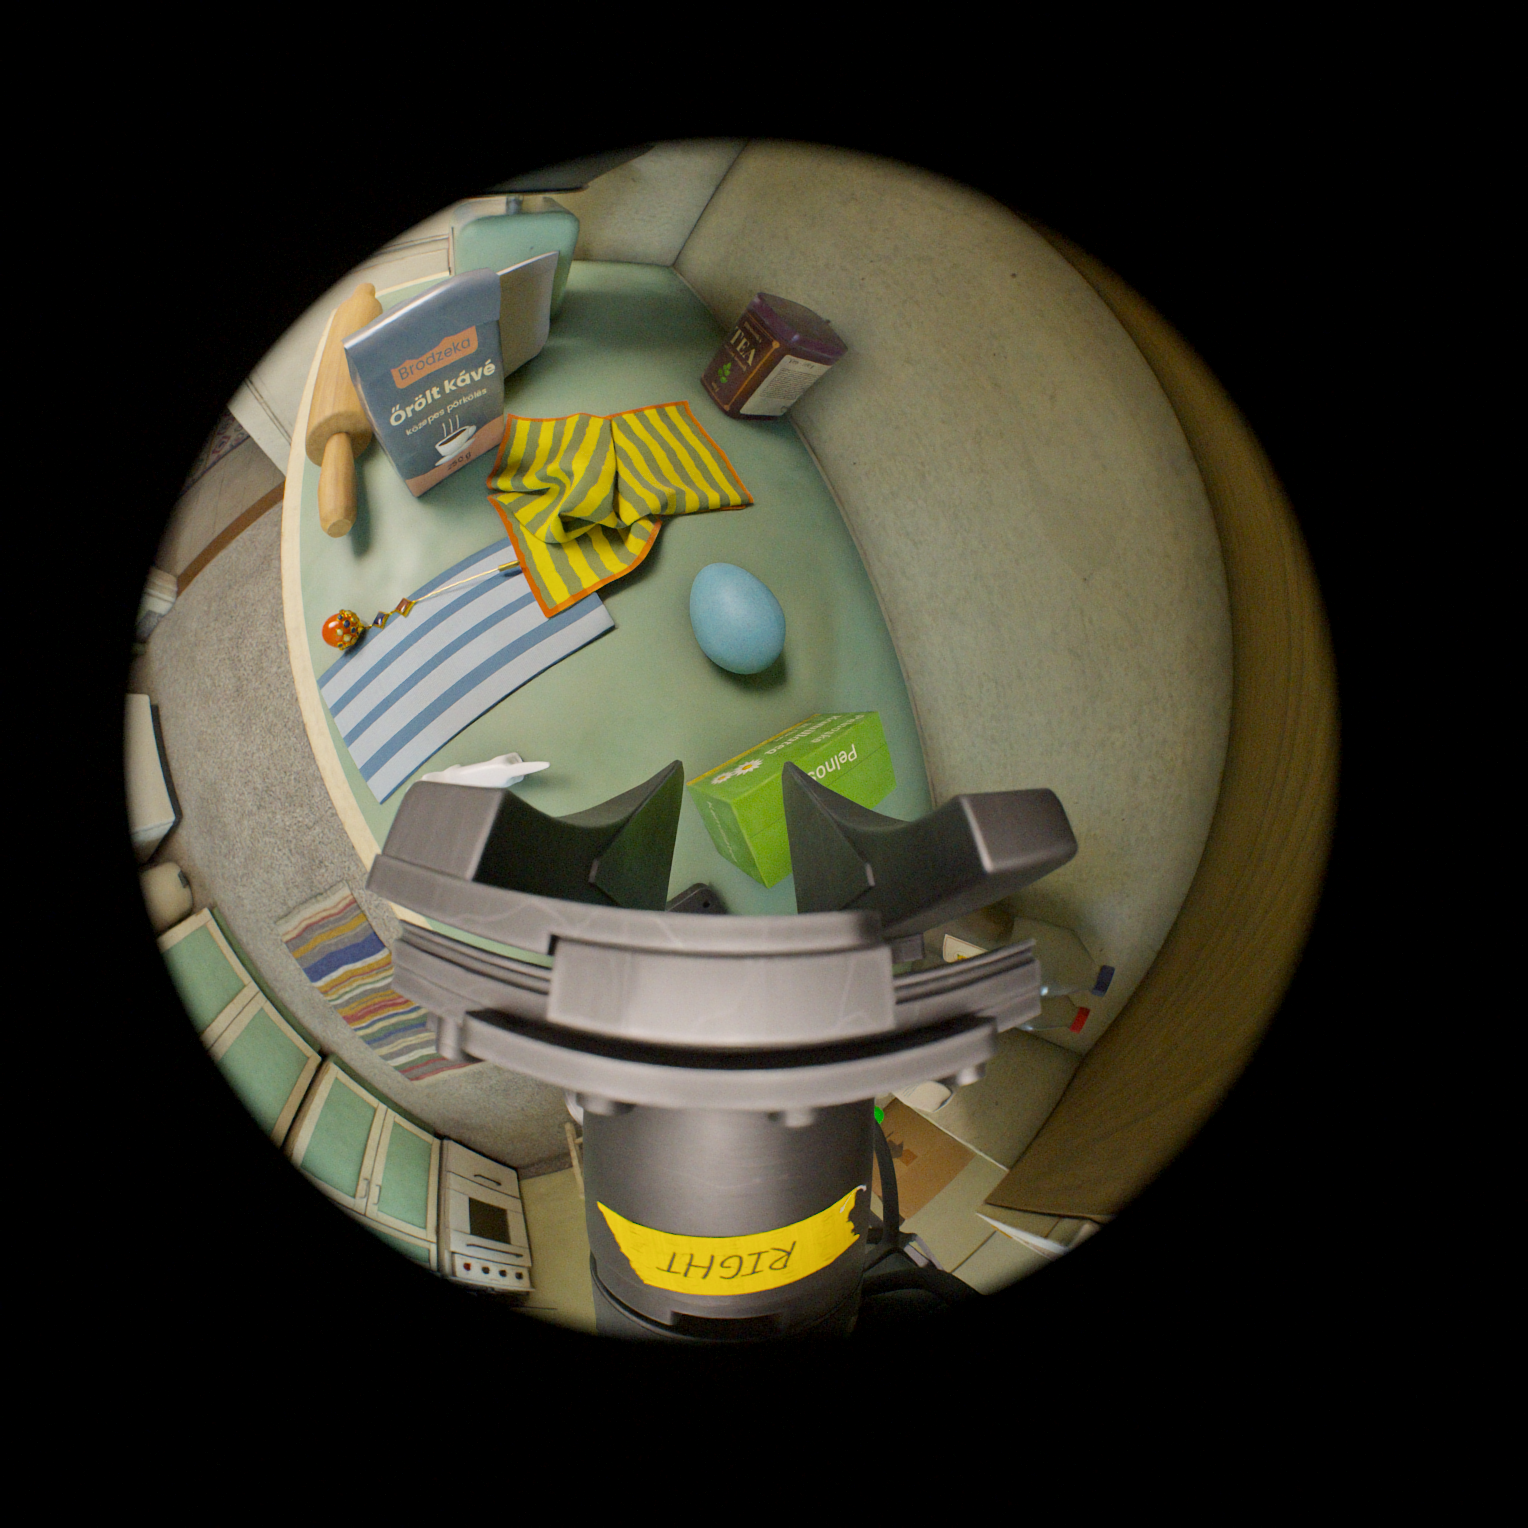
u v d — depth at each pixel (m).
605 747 0.215
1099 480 0.099
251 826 0.367
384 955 0.634
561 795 0.202
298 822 0.503
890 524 0.275
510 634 0.180
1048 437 0.111
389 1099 0.456
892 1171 0.055
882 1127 0.606
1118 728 0.166
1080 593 0.158
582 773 0.208
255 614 0.342
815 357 0.163
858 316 0.138
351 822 0.131
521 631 0.184
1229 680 0.063
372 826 0.139
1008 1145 0.156
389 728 0.144
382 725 0.141
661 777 0.116
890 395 0.185
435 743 0.162
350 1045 0.446
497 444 0.152
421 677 0.154
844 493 0.294
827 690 0.295
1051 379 0.076
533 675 0.190
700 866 0.247
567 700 0.202
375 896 0.653
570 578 0.191
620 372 0.187
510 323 0.088
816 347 0.149
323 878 0.544
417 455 0.101
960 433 0.165
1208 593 0.062
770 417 0.252
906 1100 0.250
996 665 0.255
